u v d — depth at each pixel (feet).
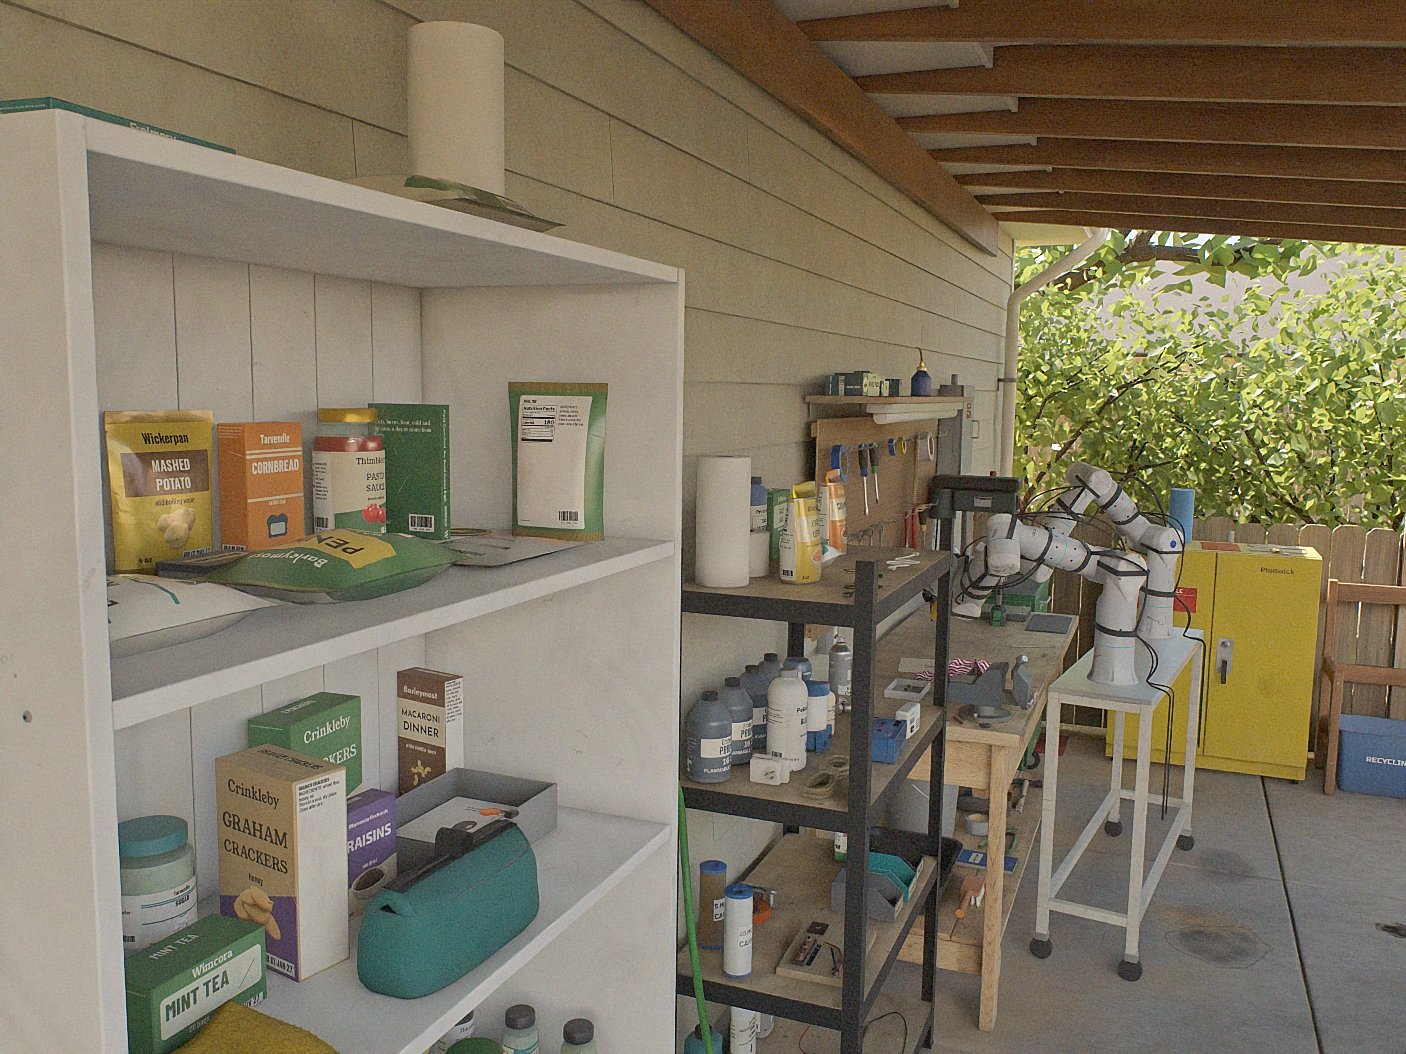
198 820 4.211
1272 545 18.828
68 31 3.735
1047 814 12.242
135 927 3.653
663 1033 5.178
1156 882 12.929
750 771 8.336
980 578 12.175
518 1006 5.241
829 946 8.726
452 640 5.388
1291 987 11.923
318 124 4.819
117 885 2.348
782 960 8.509
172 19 4.075
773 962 8.598
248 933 3.493
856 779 7.733
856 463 12.467
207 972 3.341
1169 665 13.139
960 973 12.107
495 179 4.707
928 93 11.573
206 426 3.949
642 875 5.135
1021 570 14.394
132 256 3.805
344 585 3.268
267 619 3.145
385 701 5.188
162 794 4.051
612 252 4.219
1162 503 25.224
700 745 8.261
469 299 5.162
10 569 2.296
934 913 10.677
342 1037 3.368
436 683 5.100
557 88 6.565
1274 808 17.104
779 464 10.681
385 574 3.442
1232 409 25.681
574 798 5.226
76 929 2.332
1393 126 11.669
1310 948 12.773
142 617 2.703
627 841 4.853
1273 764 18.202
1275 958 12.533
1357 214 16.764
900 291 14.738
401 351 5.146
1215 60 10.528
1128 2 9.034
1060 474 26.294
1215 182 15.719
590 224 7.046
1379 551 18.824
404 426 4.799
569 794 5.234
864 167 12.799
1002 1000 11.581
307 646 2.841
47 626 2.273
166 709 2.446
